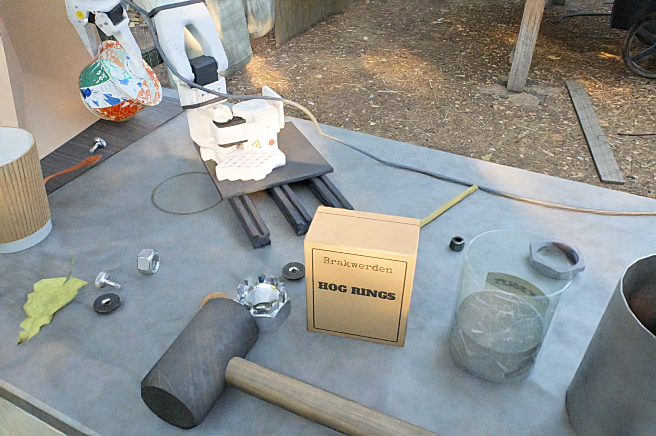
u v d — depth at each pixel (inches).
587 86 120.05
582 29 153.00
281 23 139.52
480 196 25.81
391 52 138.40
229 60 116.16
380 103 113.31
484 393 16.89
